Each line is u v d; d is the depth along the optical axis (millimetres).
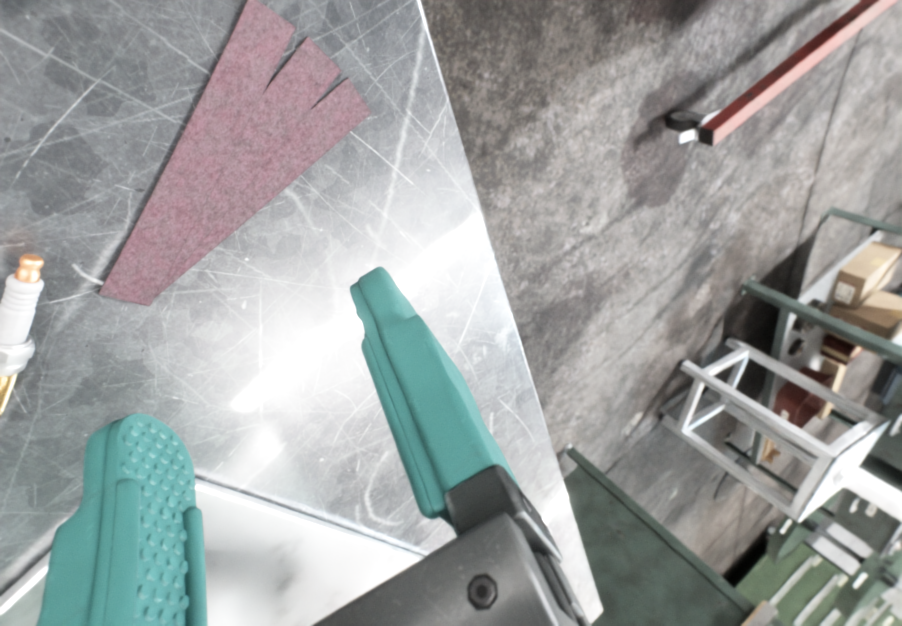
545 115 1545
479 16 1283
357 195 283
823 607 6139
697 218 2313
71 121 204
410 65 267
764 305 3241
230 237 256
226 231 252
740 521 5741
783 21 1987
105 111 208
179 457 169
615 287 2202
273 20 223
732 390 2754
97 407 259
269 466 338
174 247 242
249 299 276
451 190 318
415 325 135
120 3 197
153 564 139
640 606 2155
